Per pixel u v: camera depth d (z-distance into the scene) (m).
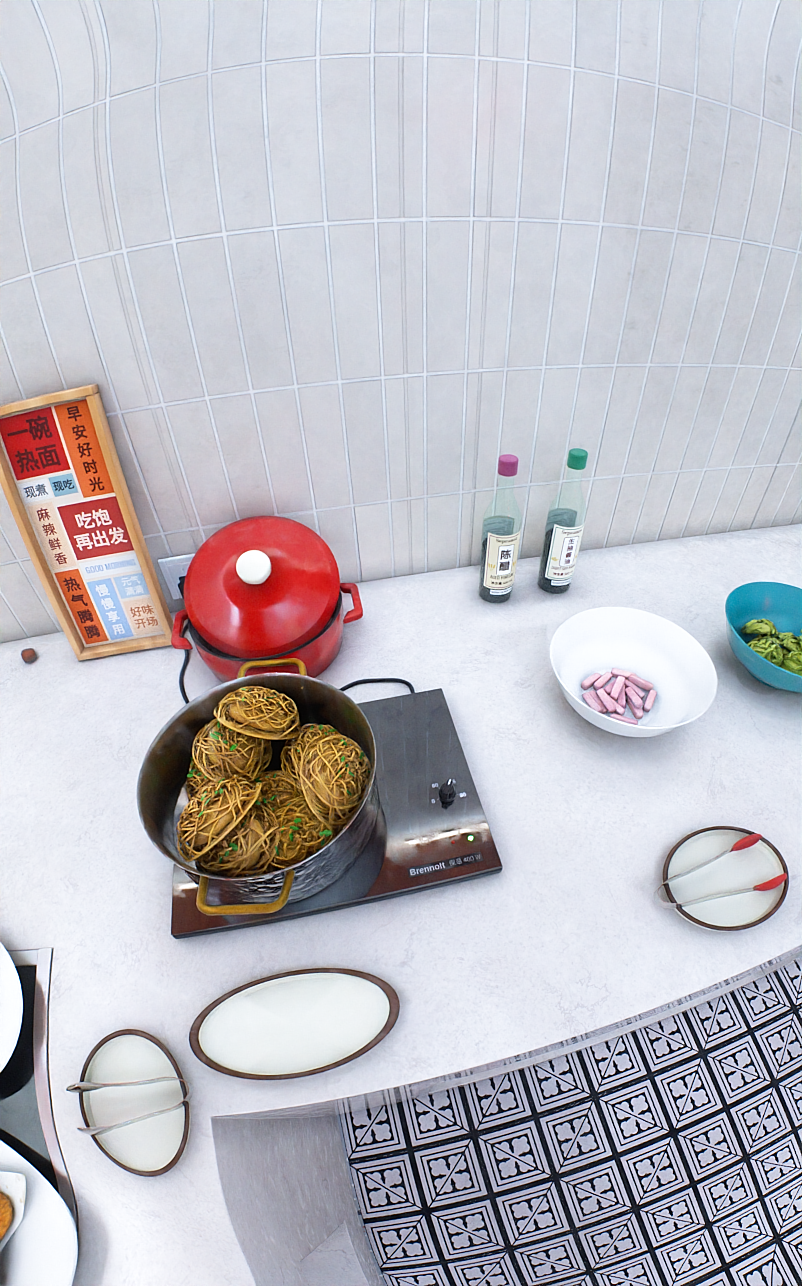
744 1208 0.808
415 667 0.855
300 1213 0.540
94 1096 0.413
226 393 0.722
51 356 0.617
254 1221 0.392
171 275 0.596
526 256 0.683
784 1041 1.126
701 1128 1.001
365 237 0.624
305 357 0.715
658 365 0.844
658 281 0.741
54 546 0.762
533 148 0.582
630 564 1.060
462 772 0.689
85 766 0.712
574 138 0.578
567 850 0.633
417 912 0.580
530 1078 1.120
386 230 0.624
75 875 0.595
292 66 0.454
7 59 0.334
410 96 0.512
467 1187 0.944
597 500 1.016
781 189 0.653
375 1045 0.468
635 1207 0.877
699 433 0.957
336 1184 0.801
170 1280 0.271
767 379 0.902
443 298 0.702
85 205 0.503
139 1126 0.400
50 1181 0.316
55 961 0.518
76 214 0.507
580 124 0.565
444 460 0.882
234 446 0.779
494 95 0.526
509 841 0.643
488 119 0.547
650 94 0.538
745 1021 1.177
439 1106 1.078
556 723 0.773
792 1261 0.681
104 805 0.668
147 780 0.575
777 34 0.452
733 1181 0.881
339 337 0.707
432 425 0.834
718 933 0.553
